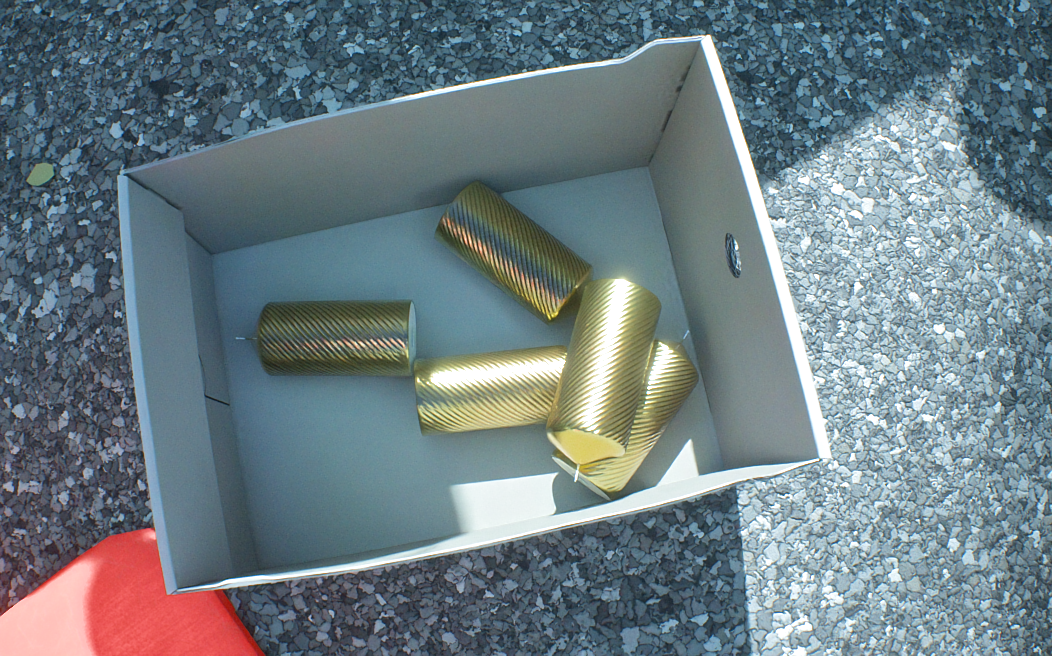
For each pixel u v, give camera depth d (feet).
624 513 1.839
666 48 2.013
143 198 2.059
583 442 2.170
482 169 2.533
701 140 2.166
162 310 2.047
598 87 2.178
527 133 2.363
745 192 1.927
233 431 2.549
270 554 2.480
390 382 2.602
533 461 2.558
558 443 2.225
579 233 2.716
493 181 2.637
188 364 2.128
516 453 2.562
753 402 2.174
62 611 2.288
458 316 2.651
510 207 2.540
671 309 2.667
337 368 2.449
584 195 2.744
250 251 2.686
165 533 1.802
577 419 2.167
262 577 1.791
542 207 2.733
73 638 2.269
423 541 2.413
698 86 2.089
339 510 2.514
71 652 2.258
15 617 2.282
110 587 2.310
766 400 2.067
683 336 2.649
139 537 2.356
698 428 2.586
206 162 2.063
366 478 2.537
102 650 2.264
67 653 2.257
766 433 2.111
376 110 2.052
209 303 2.571
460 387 2.383
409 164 2.390
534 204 2.735
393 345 2.412
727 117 1.945
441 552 1.809
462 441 2.567
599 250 2.705
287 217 2.543
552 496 2.535
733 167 1.971
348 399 2.589
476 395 2.382
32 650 2.255
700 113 2.124
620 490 2.403
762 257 1.906
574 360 2.265
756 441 2.206
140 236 2.006
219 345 2.591
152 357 1.942
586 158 2.612
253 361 2.608
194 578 1.871
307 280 2.668
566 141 2.465
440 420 2.394
